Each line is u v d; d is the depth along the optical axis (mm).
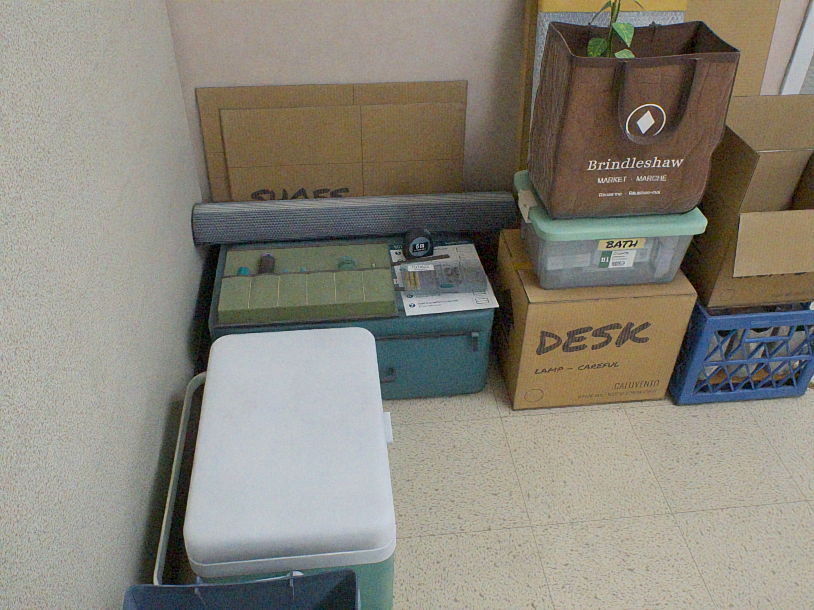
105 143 1130
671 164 1427
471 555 1448
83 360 979
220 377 1303
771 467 1634
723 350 1712
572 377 1703
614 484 1590
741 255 1498
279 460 1159
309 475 1137
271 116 1791
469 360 1709
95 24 1113
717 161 1536
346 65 1758
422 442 1674
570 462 1636
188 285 1697
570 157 1386
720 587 1402
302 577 1034
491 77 1819
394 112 1822
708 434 1708
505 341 1779
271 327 1582
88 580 948
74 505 916
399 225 1814
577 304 1564
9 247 776
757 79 1792
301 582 1041
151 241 1379
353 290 1598
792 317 1625
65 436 901
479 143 1929
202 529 1057
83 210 1013
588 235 1466
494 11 1719
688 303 1599
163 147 1523
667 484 1592
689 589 1397
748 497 1569
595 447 1671
